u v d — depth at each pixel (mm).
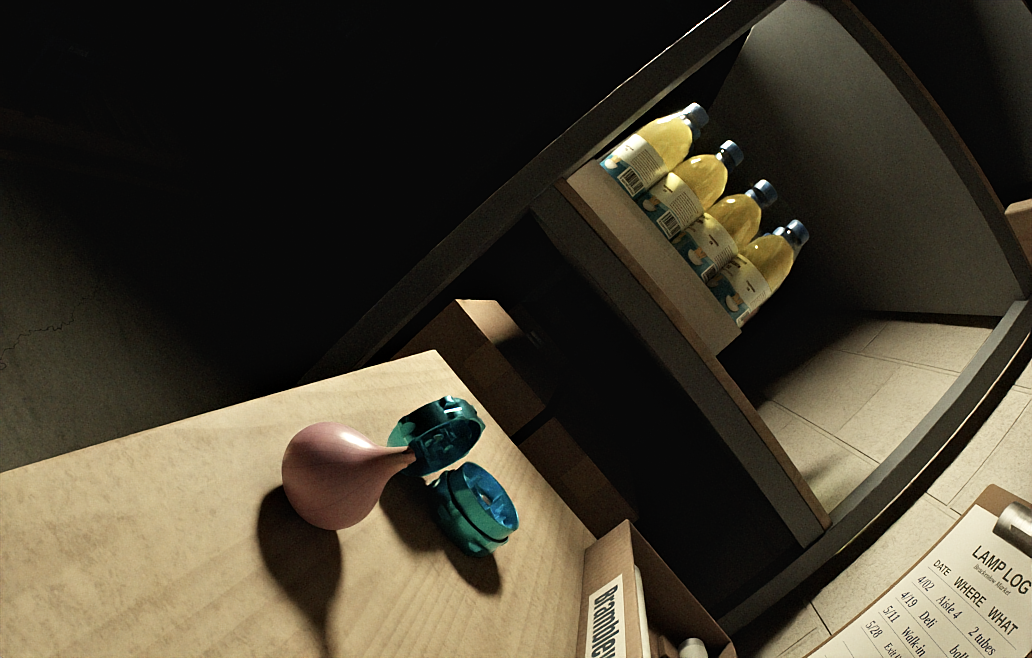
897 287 887
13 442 838
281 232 3047
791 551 605
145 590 121
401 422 281
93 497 126
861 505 563
